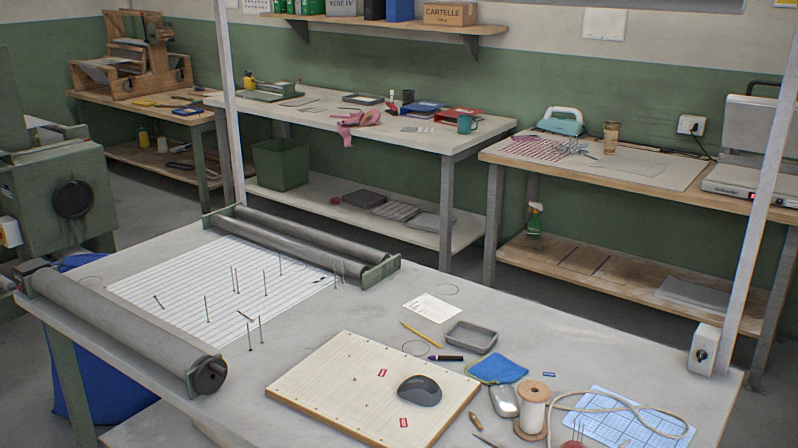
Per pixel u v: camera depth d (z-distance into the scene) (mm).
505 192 3968
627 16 3195
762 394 2817
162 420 2345
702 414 1430
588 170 2943
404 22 3789
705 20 2993
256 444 1345
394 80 4199
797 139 2605
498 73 3728
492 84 3775
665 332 3273
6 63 2968
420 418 1391
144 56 5067
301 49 4610
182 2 5239
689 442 1348
